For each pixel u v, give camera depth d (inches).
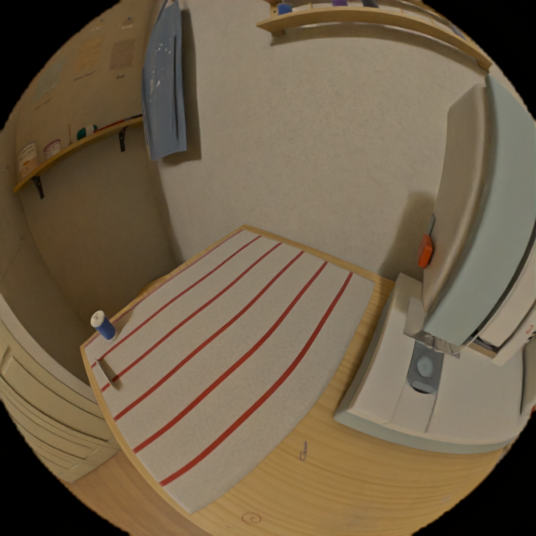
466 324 2.15
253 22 5.89
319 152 11.65
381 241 12.29
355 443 4.79
